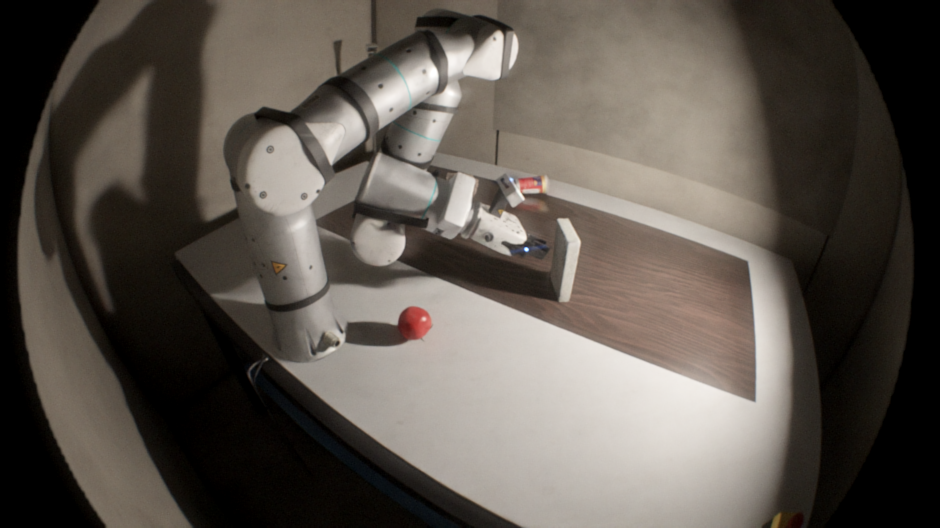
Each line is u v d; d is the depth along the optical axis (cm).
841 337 91.7
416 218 64.1
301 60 134.7
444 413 56.6
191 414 128.9
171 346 121.1
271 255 52.9
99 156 74.8
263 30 113.4
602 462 48.3
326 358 65.1
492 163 159.4
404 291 82.4
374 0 150.5
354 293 81.3
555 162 142.7
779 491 36.0
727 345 66.9
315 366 63.2
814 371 56.3
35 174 30.4
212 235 102.3
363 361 65.1
